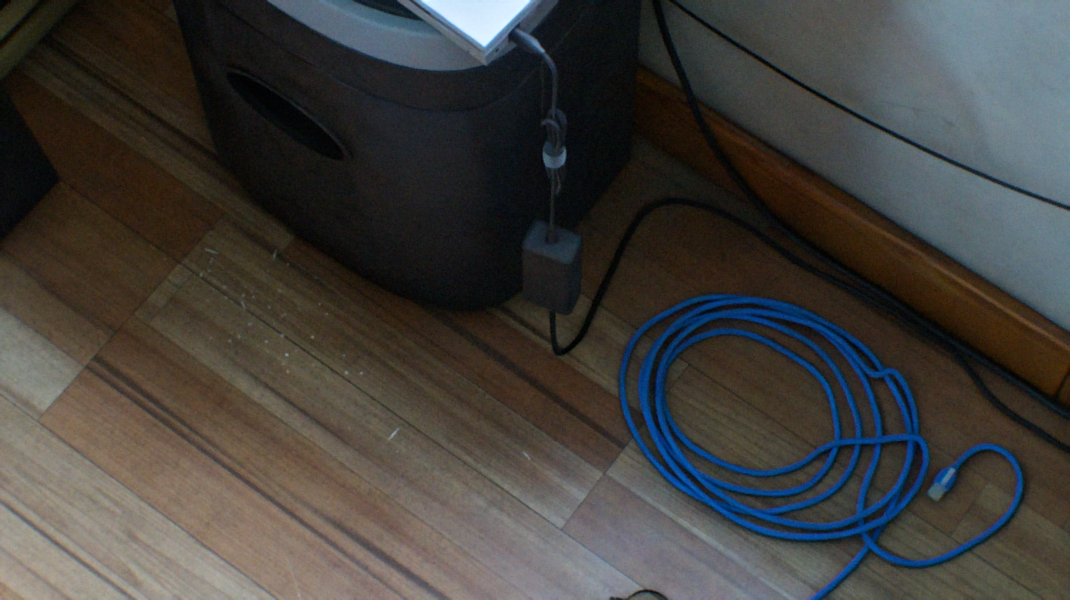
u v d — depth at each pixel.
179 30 2.124
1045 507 1.914
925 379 1.965
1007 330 1.910
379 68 1.605
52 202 2.046
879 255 1.952
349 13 1.555
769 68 1.852
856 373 1.968
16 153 1.982
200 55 1.828
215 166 2.061
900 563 1.886
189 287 2.008
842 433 1.944
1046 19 1.553
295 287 2.008
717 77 1.922
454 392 1.963
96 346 1.984
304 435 1.947
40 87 2.098
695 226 2.031
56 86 2.099
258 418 1.954
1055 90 1.613
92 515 1.916
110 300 2.003
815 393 1.960
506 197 1.796
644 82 1.983
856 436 1.939
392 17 1.552
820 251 2.012
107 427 1.951
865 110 1.806
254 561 1.898
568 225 1.976
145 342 1.985
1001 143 1.715
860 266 1.992
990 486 1.922
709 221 2.033
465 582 1.889
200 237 2.030
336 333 1.988
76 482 1.929
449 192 1.763
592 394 1.961
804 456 1.935
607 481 1.927
